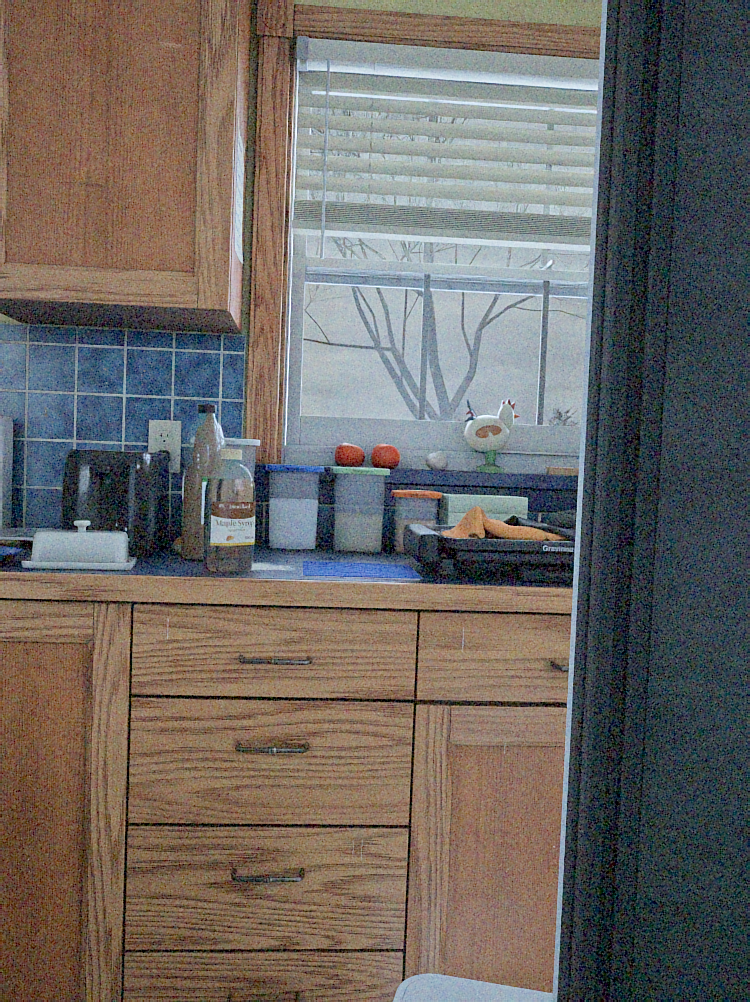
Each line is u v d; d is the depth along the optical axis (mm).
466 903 1454
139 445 1950
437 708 1424
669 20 288
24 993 1407
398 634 1413
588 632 303
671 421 315
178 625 1387
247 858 1413
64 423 1936
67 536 1415
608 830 305
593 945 302
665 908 324
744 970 328
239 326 1892
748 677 323
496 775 1446
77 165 1619
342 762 1417
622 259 291
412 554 1545
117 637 1381
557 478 1985
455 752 1439
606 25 306
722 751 323
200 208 1631
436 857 1436
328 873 1424
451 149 1951
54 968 1409
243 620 1394
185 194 1636
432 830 1433
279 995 1428
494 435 1983
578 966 303
